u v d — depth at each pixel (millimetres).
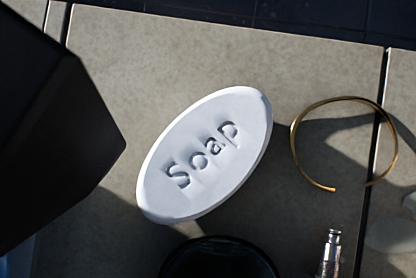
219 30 259
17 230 79
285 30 1112
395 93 252
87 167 93
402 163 250
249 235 252
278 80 256
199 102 231
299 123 249
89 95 65
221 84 257
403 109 252
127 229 255
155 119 257
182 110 257
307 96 254
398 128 251
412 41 1098
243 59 257
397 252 247
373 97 253
